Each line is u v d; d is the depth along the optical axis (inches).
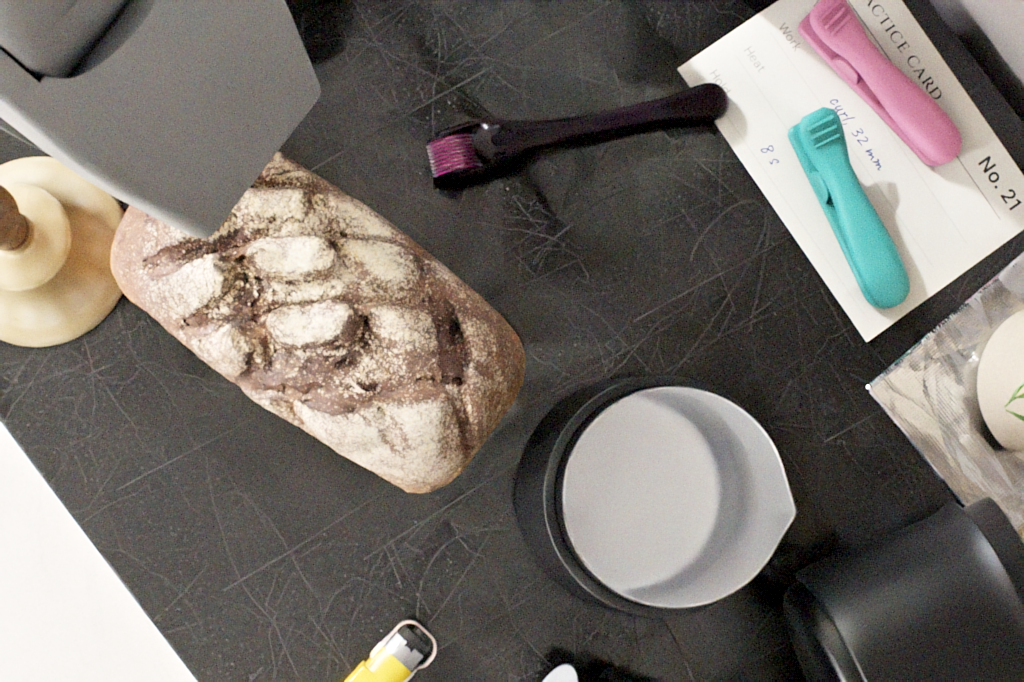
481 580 32.63
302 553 32.44
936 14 34.03
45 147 21.36
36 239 30.12
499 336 29.80
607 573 32.74
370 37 33.21
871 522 33.23
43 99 20.60
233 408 32.54
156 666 62.90
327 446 32.61
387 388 28.97
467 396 29.41
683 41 33.63
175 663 62.95
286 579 32.38
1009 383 31.89
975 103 33.96
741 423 29.86
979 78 34.00
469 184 33.15
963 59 34.01
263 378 28.95
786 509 29.14
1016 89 34.79
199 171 22.18
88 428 32.32
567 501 32.78
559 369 33.02
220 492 32.41
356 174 33.01
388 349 28.98
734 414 29.73
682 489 32.95
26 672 62.55
